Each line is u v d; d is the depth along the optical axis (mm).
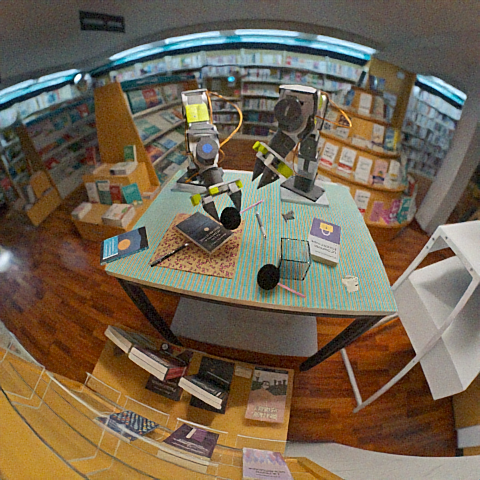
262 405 571
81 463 105
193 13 1805
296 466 308
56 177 2447
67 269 1595
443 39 711
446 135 2691
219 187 538
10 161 2250
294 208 742
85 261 1684
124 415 359
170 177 2215
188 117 514
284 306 461
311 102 335
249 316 1040
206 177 513
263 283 463
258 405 571
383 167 1556
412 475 127
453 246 381
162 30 2379
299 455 463
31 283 1417
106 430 259
